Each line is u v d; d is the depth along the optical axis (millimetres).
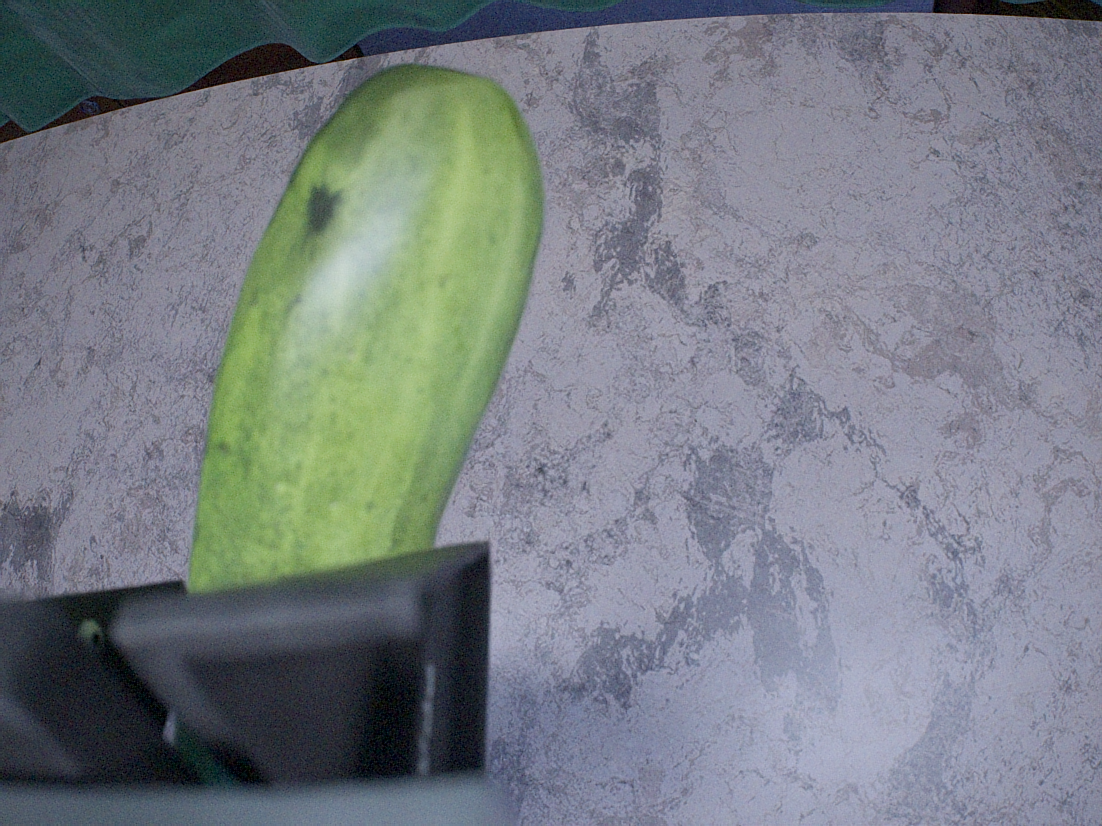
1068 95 420
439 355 118
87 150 585
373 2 520
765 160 448
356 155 111
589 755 374
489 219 117
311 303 111
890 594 366
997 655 345
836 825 339
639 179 462
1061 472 363
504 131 119
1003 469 370
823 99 453
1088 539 350
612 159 470
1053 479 363
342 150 112
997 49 440
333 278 110
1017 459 370
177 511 462
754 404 408
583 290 448
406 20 534
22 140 616
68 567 469
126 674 120
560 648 392
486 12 739
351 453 116
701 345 423
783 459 396
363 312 111
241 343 117
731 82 470
